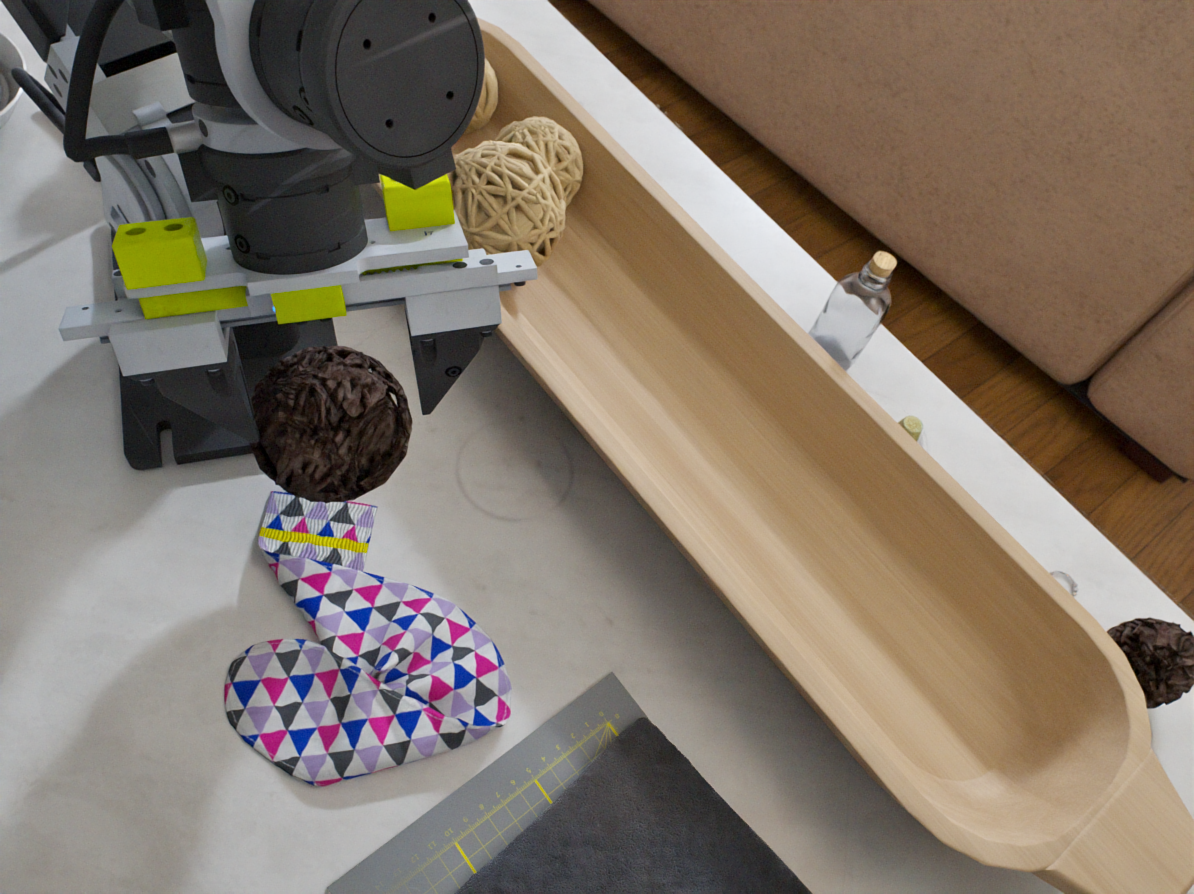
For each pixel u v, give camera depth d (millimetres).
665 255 664
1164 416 1355
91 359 592
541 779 503
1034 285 1399
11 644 497
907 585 589
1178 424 1346
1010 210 1361
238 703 498
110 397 580
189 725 491
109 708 489
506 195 585
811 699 496
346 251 402
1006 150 1316
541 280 669
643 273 679
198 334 407
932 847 522
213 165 370
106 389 583
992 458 671
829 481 615
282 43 298
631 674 544
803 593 575
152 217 472
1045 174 1294
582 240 695
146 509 547
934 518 578
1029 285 1405
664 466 605
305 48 285
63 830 458
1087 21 1153
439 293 426
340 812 481
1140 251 1257
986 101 1299
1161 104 1144
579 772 508
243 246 390
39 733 477
